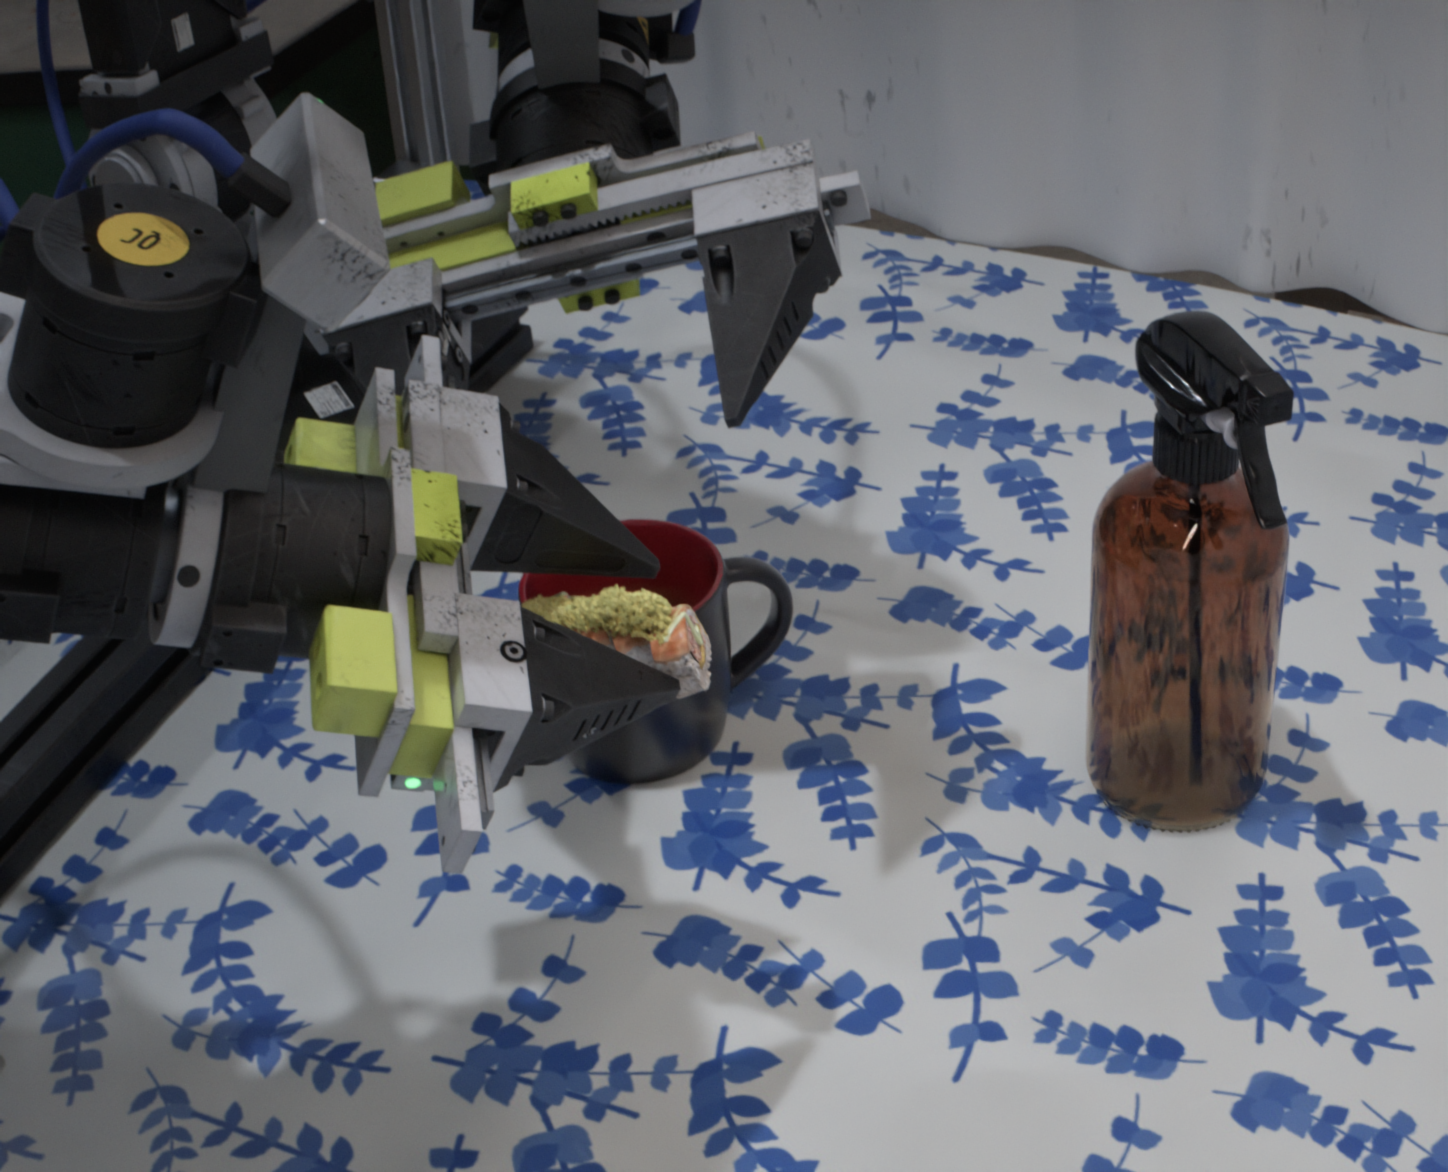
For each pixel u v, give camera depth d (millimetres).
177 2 831
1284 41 1065
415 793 885
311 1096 774
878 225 2815
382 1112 769
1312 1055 795
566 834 869
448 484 606
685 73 1208
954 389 1101
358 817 875
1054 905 845
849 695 929
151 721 910
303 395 1002
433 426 629
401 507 592
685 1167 756
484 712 588
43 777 847
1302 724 921
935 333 1141
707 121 1229
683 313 1158
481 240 695
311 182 497
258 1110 769
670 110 709
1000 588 983
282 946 825
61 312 479
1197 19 1078
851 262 1198
